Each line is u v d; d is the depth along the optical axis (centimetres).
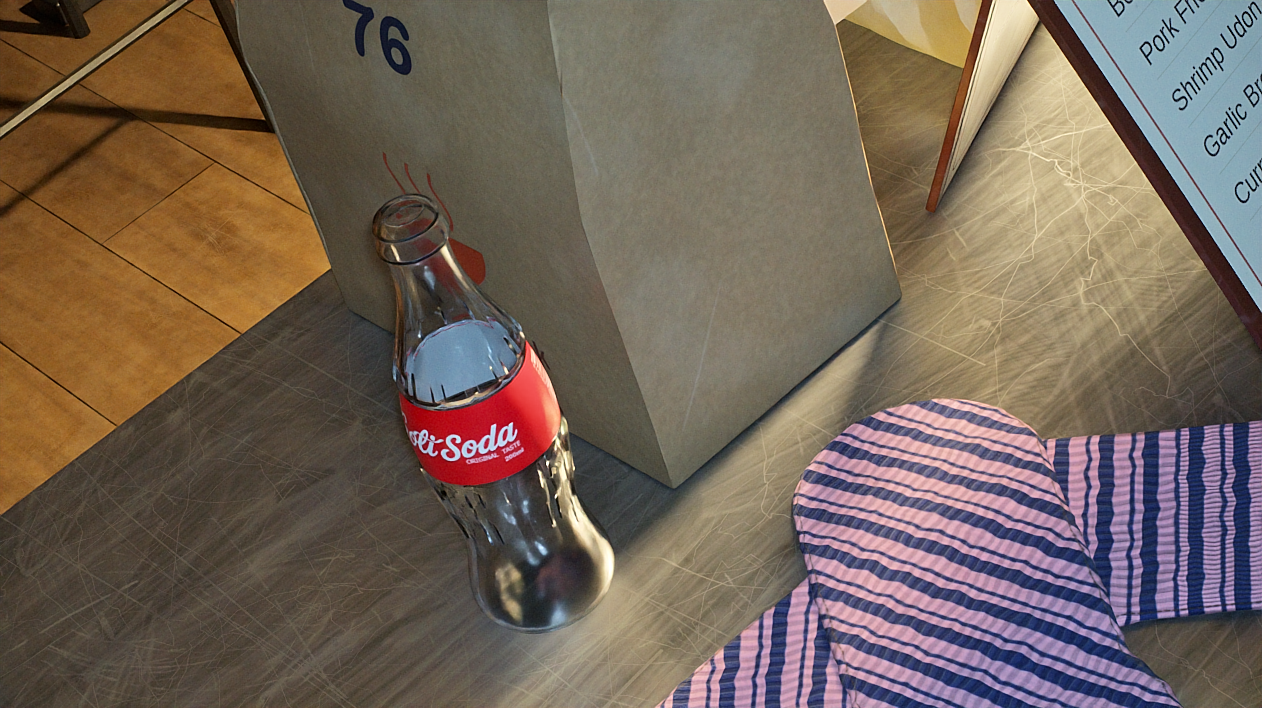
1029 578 105.4
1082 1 97.3
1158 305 115.4
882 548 108.3
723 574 110.6
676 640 108.7
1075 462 109.7
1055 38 96.8
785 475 113.7
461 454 104.8
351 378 124.5
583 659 109.2
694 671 107.0
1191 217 98.8
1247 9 101.7
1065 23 96.8
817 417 115.6
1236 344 112.7
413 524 116.9
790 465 114.0
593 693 107.8
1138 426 110.8
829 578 108.0
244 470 121.9
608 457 116.9
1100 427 111.3
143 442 124.9
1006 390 114.0
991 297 118.2
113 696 113.9
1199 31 100.2
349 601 114.6
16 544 122.0
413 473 119.1
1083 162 123.0
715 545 111.8
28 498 124.1
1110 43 97.8
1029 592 104.9
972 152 125.3
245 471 121.8
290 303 129.4
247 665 113.3
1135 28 98.5
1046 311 116.8
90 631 117.0
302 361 126.2
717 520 112.8
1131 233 118.9
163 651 115.1
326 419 123.0
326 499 119.3
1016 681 102.3
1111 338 114.7
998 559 106.4
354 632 113.2
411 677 110.7
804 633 106.7
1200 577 103.8
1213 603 102.8
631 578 111.7
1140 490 107.7
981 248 120.6
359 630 113.2
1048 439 111.2
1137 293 116.2
